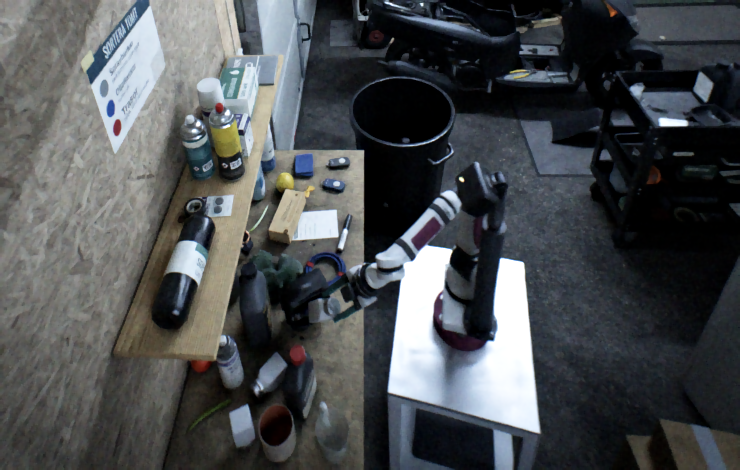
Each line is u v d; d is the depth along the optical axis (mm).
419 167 2386
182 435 1250
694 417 1949
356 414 1257
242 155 1322
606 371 2083
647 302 2297
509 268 1695
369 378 2119
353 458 1187
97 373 938
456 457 1644
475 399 1391
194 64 1492
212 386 1333
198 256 1078
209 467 1195
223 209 1247
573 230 2621
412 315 1590
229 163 1292
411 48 3547
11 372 724
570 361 2120
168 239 1188
